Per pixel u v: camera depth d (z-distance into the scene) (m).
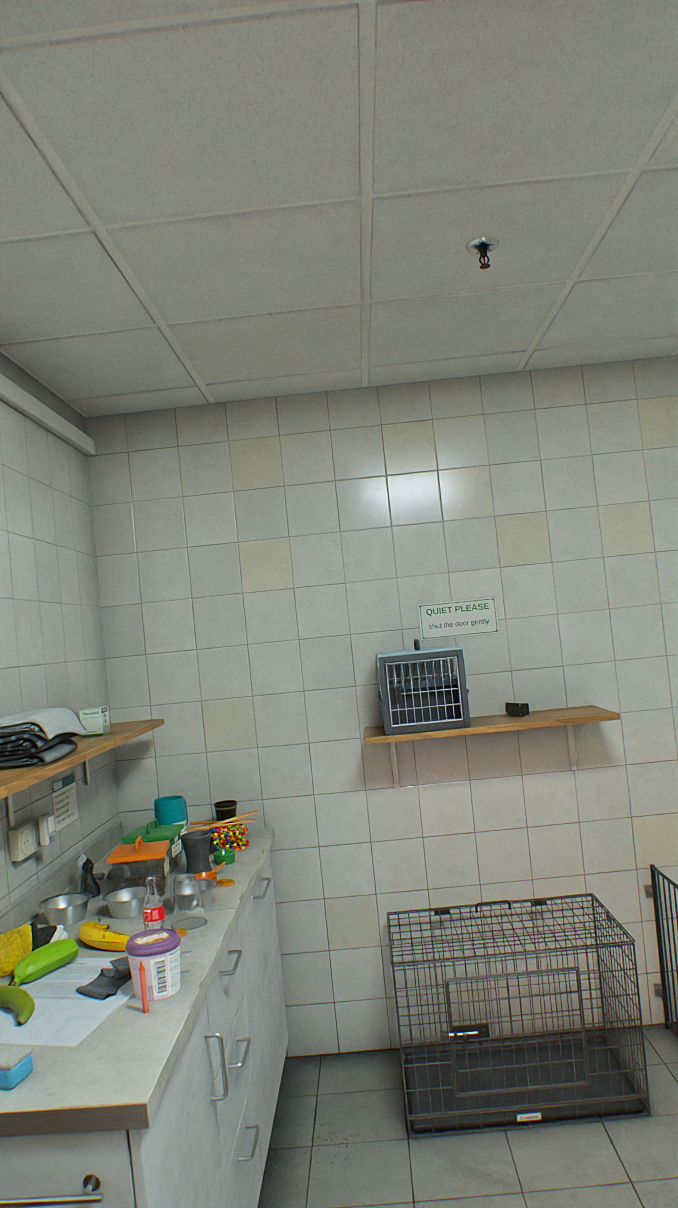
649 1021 3.195
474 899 3.233
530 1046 3.108
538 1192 2.312
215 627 3.303
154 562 3.320
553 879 3.226
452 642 3.271
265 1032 2.652
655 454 3.272
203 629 3.304
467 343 2.896
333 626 3.288
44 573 2.751
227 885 2.485
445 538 3.287
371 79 1.455
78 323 2.387
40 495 2.783
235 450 3.326
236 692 3.291
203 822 3.003
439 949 3.230
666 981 3.198
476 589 3.276
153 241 1.952
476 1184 2.375
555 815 3.235
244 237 1.978
